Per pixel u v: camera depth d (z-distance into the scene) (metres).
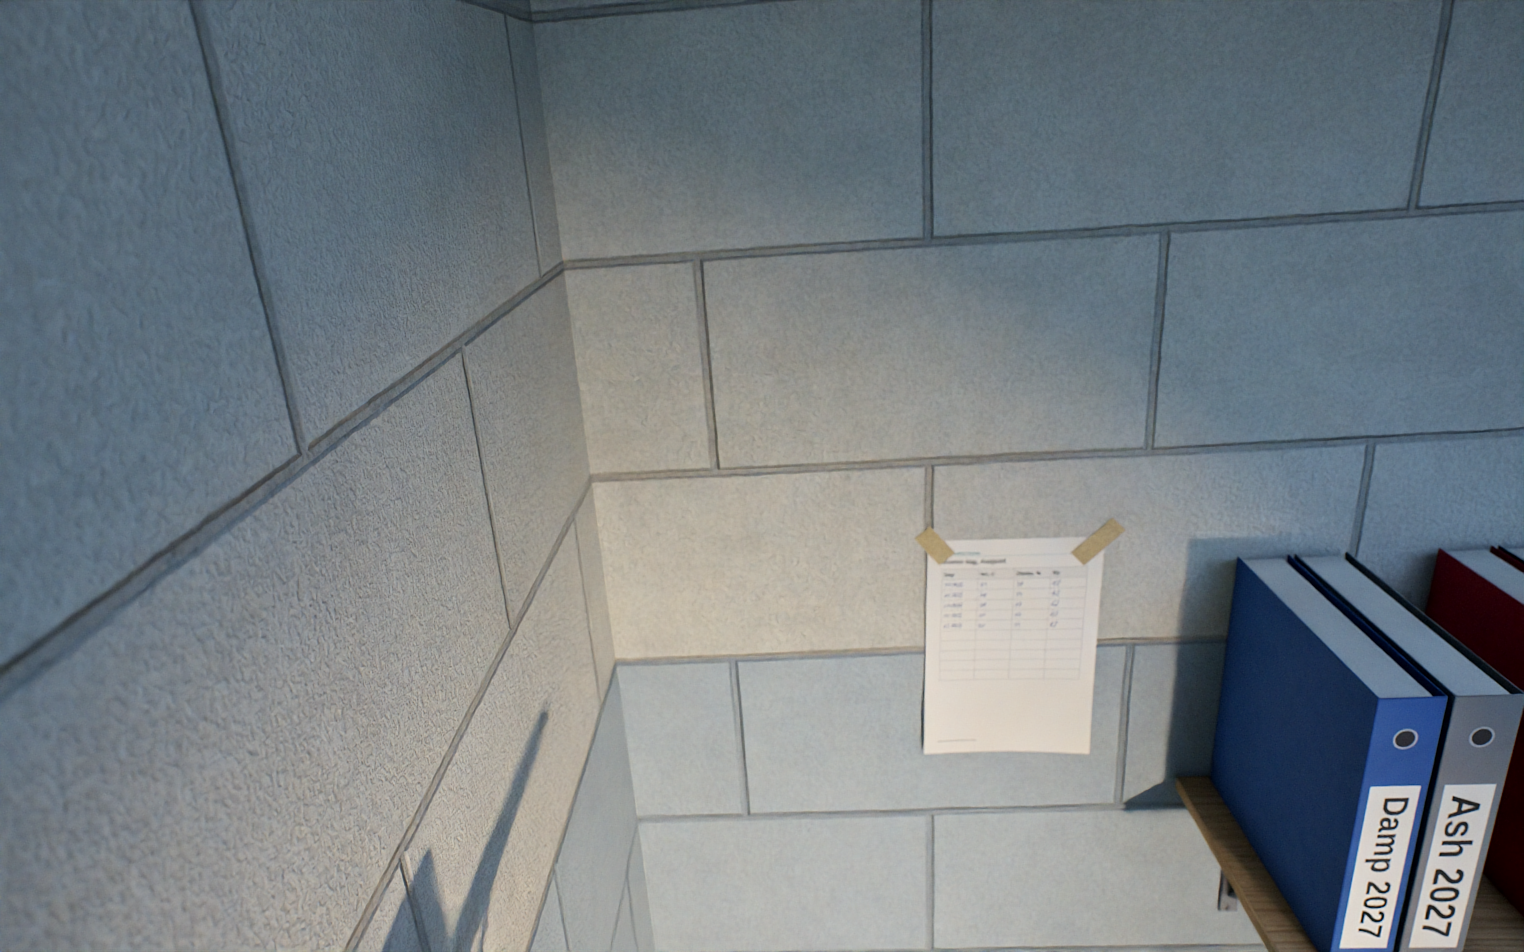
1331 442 1.072
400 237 0.612
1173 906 1.312
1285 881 1.032
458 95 0.733
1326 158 0.969
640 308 1.057
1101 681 1.193
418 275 0.639
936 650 1.185
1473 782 0.870
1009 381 1.066
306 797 0.466
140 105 0.370
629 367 1.081
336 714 0.500
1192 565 1.133
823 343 1.061
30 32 0.318
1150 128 0.967
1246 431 1.073
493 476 0.775
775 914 1.350
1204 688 1.190
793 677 1.211
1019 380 1.065
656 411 1.097
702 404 1.092
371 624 0.545
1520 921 0.991
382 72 0.596
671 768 1.270
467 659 0.695
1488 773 0.866
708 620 1.189
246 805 0.416
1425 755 0.863
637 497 1.136
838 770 1.258
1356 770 0.885
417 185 0.644
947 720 1.214
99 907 0.329
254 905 0.418
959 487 1.112
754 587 1.170
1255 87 0.949
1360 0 0.919
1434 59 0.934
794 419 1.093
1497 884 1.030
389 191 0.599
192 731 0.383
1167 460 1.089
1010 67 0.954
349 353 0.535
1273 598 1.029
